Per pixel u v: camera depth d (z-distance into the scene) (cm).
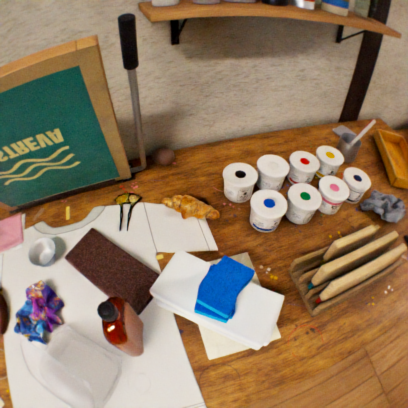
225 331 50.7
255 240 72.9
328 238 73.1
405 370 106.6
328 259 61.8
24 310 54.3
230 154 94.3
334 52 82.1
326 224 76.1
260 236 73.7
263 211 69.4
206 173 88.4
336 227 75.4
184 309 52.6
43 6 45.2
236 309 52.7
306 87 92.0
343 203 81.2
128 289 61.1
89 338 55.0
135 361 52.4
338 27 73.8
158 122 85.7
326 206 76.0
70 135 49.4
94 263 65.0
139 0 53.9
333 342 54.6
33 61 28.2
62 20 50.5
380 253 63.1
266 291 55.1
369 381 107.0
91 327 56.7
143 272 64.1
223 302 45.6
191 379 50.4
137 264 65.3
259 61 78.8
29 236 71.8
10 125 38.0
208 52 72.0
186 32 65.2
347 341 54.3
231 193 78.5
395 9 69.0
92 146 57.1
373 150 99.3
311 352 53.5
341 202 73.9
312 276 60.7
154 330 57.3
